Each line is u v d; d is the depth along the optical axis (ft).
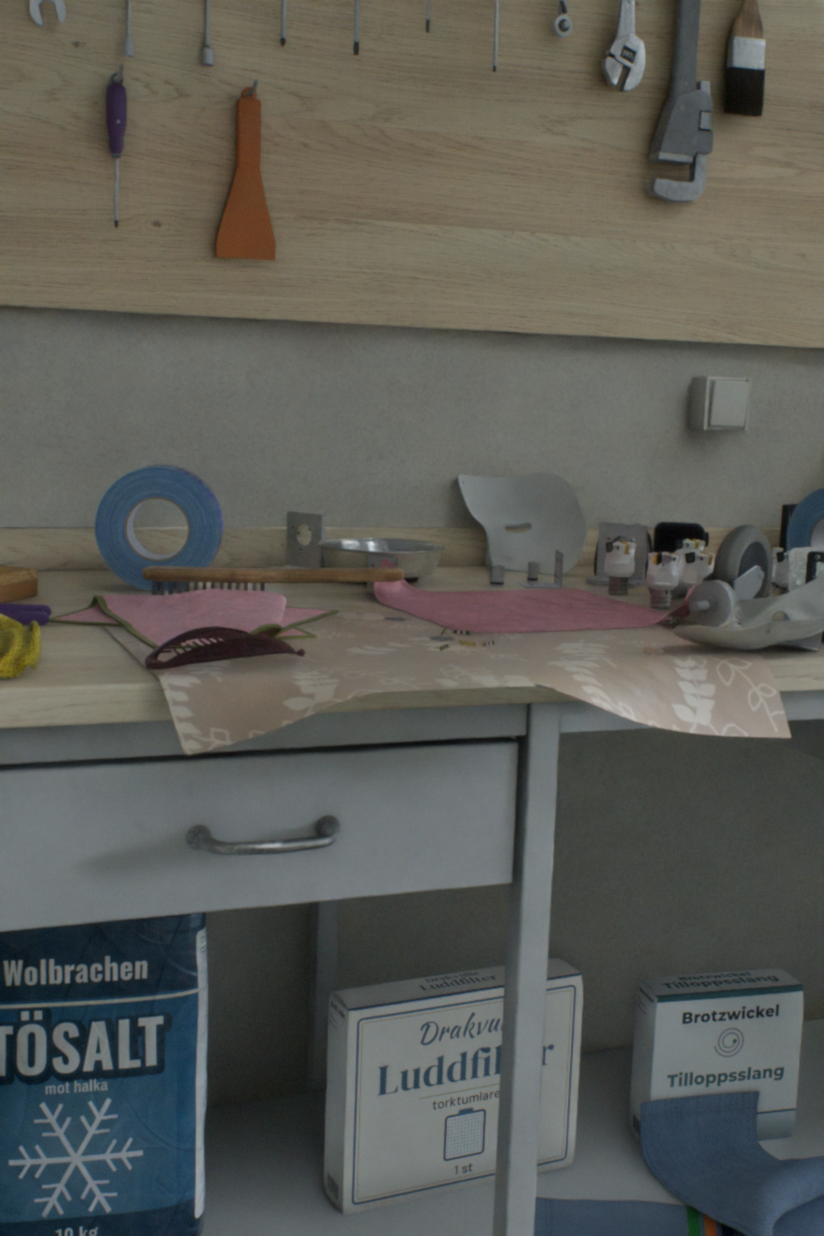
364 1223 5.343
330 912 6.233
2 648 3.677
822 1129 6.155
